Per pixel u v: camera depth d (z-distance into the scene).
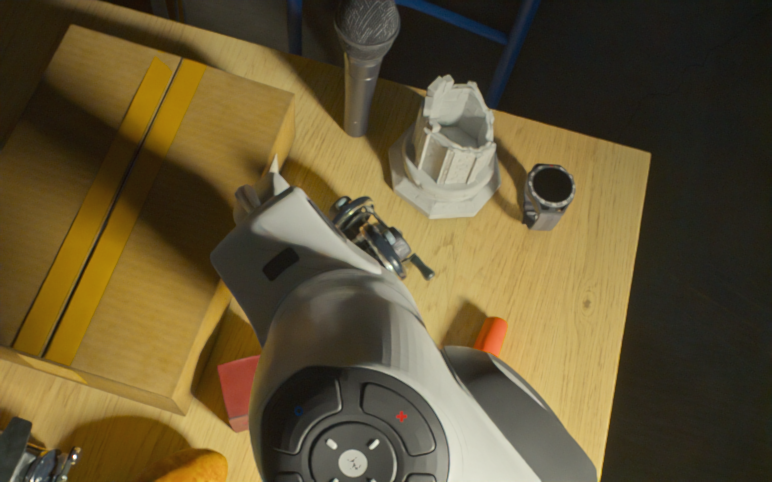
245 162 0.602
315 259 0.361
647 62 1.835
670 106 1.800
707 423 1.555
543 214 0.635
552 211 0.632
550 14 1.856
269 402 0.249
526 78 1.789
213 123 0.611
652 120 1.783
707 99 1.816
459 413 0.258
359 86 0.618
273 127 0.615
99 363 0.541
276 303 0.367
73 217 0.575
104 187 0.584
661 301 1.635
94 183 0.584
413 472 0.241
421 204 0.670
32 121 0.597
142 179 0.589
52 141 0.593
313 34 1.777
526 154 0.707
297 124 0.696
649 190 1.721
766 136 1.797
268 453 0.247
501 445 0.282
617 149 0.717
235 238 0.367
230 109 0.616
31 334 0.543
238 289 0.370
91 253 0.571
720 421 1.559
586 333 0.655
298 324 0.279
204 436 0.598
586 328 0.656
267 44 1.756
